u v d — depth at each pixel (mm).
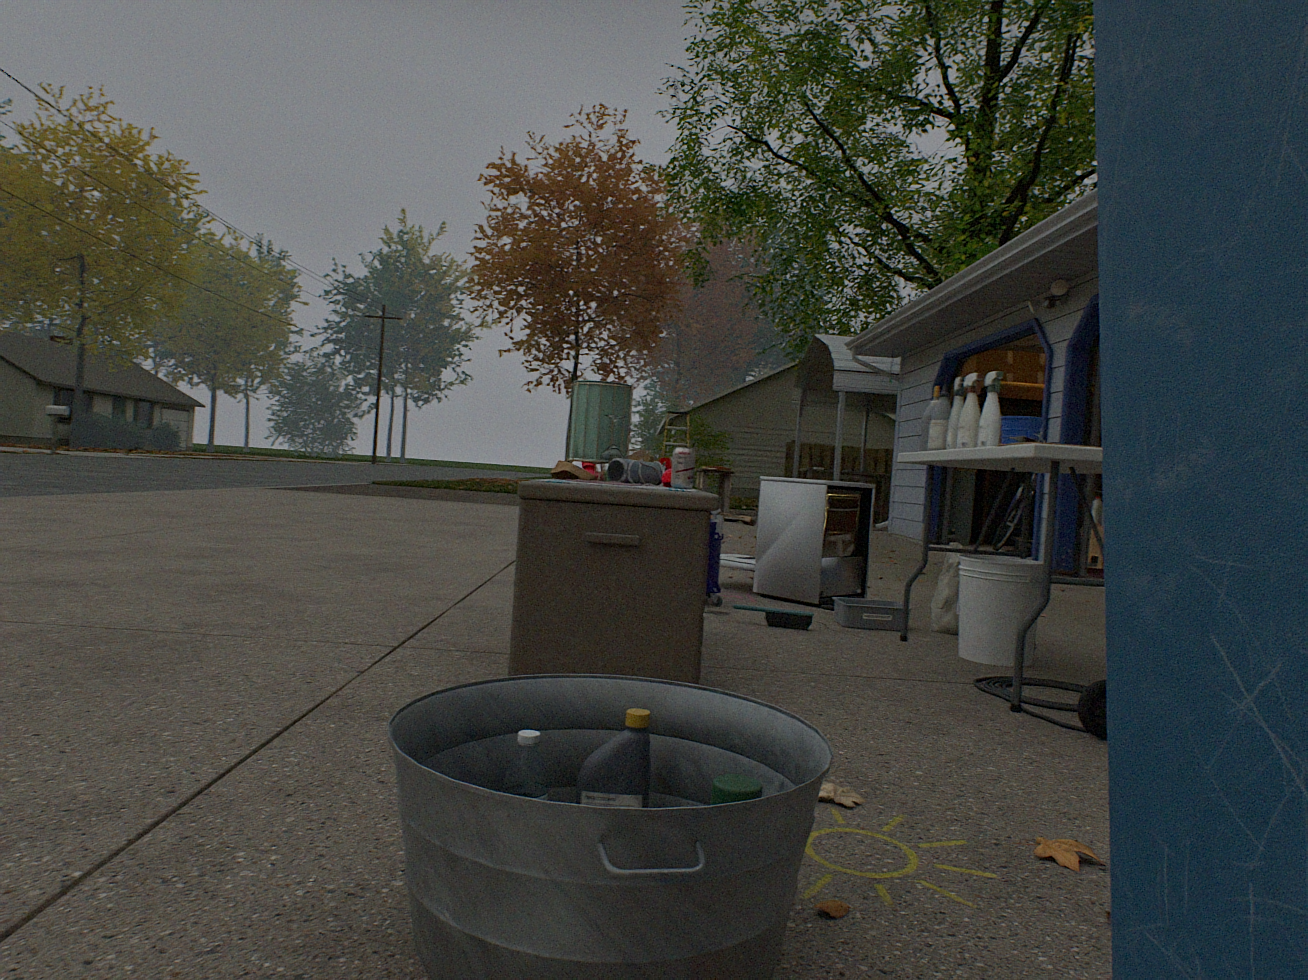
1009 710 2452
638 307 28210
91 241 29261
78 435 32031
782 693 2465
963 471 10265
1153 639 389
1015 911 1260
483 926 921
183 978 966
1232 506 338
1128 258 411
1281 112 314
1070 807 1706
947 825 1569
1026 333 7974
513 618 2287
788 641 3280
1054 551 6930
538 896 888
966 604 3174
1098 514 7902
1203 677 354
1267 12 321
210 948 1027
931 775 1840
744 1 16742
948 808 1654
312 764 1651
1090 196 5418
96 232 29446
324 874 1226
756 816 921
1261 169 324
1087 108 14134
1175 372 374
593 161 29190
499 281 25404
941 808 1651
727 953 942
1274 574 315
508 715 1342
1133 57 408
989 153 12906
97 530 5423
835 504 4342
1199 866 356
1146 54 398
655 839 875
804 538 4287
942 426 3285
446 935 956
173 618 2911
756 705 1318
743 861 927
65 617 2808
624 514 2285
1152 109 393
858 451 16968
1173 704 374
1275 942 314
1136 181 405
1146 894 392
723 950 934
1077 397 6906
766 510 4464
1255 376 326
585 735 1392
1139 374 401
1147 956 391
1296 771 304
